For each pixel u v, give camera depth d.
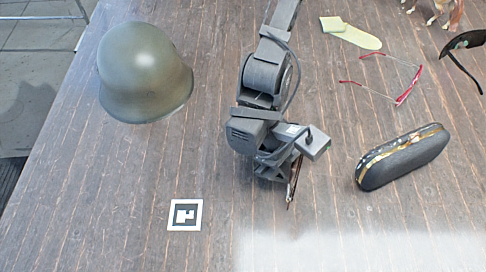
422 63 0.899
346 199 0.686
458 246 0.622
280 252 0.631
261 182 0.718
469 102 0.815
